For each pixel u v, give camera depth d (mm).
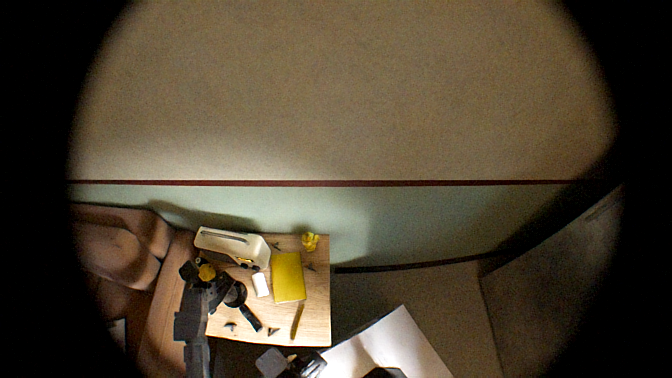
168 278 616
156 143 436
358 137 472
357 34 302
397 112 423
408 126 452
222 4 241
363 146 493
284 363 289
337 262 1124
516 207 785
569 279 575
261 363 280
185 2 224
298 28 289
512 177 612
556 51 286
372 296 1180
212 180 561
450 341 983
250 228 792
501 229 963
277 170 543
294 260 727
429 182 609
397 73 357
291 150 493
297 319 602
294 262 722
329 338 576
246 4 248
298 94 383
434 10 266
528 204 777
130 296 651
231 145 467
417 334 624
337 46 317
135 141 420
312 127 446
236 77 342
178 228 807
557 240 666
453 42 305
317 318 617
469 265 1308
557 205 826
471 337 986
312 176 567
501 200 724
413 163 544
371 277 1260
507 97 384
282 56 323
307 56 327
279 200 647
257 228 792
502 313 930
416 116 431
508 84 359
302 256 761
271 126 436
